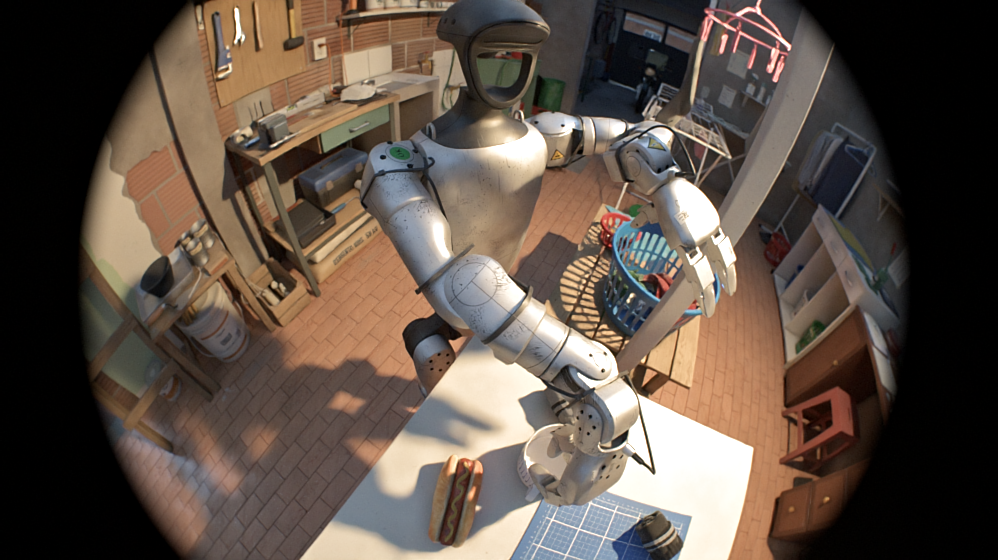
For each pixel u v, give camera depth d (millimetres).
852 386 855
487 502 415
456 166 372
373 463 1048
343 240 1665
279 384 1187
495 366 580
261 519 766
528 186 448
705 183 3009
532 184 453
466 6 246
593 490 278
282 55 1005
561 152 470
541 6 2372
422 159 361
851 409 773
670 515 391
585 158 2896
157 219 806
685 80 722
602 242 1302
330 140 1142
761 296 1897
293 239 1223
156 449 752
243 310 1406
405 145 355
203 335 982
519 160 415
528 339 280
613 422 246
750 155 352
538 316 288
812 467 933
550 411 529
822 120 1613
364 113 1226
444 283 302
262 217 1436
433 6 1469
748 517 869
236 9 618
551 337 284
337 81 1419
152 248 815
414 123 1875
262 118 1042
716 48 955
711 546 336
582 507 412
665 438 496
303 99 1217
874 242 1057
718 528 359
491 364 582
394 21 1461
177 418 909
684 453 473
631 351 749
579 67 2925
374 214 345
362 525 360
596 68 5640
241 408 1063
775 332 1666
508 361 293
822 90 1421
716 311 1742
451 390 540
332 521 353
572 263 1213
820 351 1096
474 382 554
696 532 362
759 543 753
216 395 1063
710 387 1377
